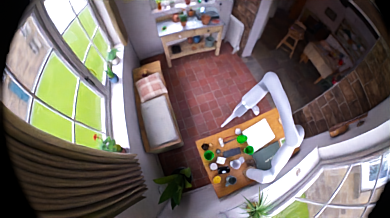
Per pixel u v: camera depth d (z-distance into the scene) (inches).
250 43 87.58
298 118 59.11
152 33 79.72
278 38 120.41
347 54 83.88
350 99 24.69
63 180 6.61
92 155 15.76
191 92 85.13
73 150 11.72
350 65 85.03
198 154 69.00
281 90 19.68
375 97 11.13
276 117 48.42
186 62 96.02
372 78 11.55
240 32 83.89
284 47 113.84
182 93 84.61
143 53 92.69
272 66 99.18
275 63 101.17
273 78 19.50
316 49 76.54
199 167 66.00
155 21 71.74
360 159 10.95
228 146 43.40
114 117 41.75
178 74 91.00
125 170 24.55
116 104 44.00
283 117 19.95
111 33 51.61
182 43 93.27
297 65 103.52
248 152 41.52
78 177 9.92
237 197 32.95
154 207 34.01
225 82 89.40
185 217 28.50
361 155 11.23
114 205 14.44
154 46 91.35
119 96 45.50
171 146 58.51
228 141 43.54
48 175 4.42
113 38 55.08
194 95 84.42
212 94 85.03
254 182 39.77
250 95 22.71
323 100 40.06
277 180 29.35
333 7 73.00
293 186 27.84
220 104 82.23
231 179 38.23
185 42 93.85
